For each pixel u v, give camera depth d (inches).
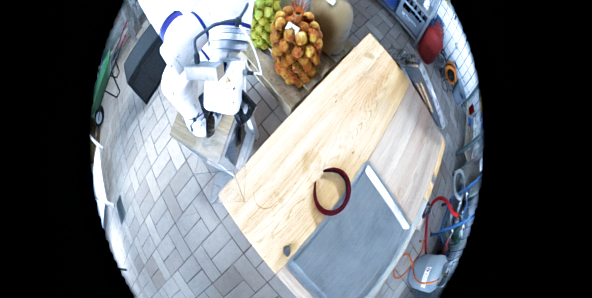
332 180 28.96
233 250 45.93
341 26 42.87
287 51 39.97
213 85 15.15
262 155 29.67
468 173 35.62
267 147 30.01
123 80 60.17
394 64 35.50
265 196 28.13
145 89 51.82
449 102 61.53
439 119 29.47
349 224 28.43
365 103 32.50
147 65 47.21
